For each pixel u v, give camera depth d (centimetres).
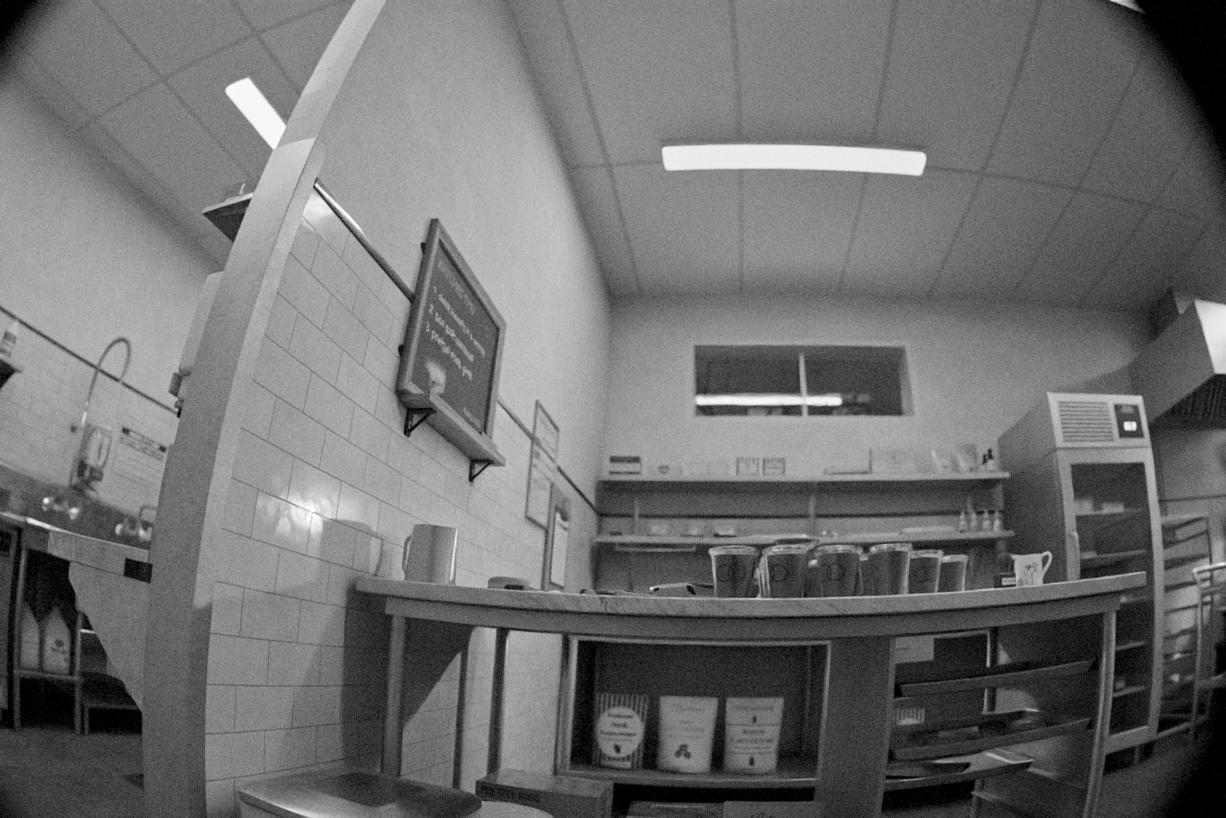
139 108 221.3
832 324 361.7
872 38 185.6
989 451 297.1
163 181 279.4
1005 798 110.8
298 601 96.6
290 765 88.0
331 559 107.3
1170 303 277.3
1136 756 183.5
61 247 232.4
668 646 323.0
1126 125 175.8
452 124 154.1
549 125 248.6
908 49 185.7
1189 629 209.0
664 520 345.6
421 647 140.7
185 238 329.7
